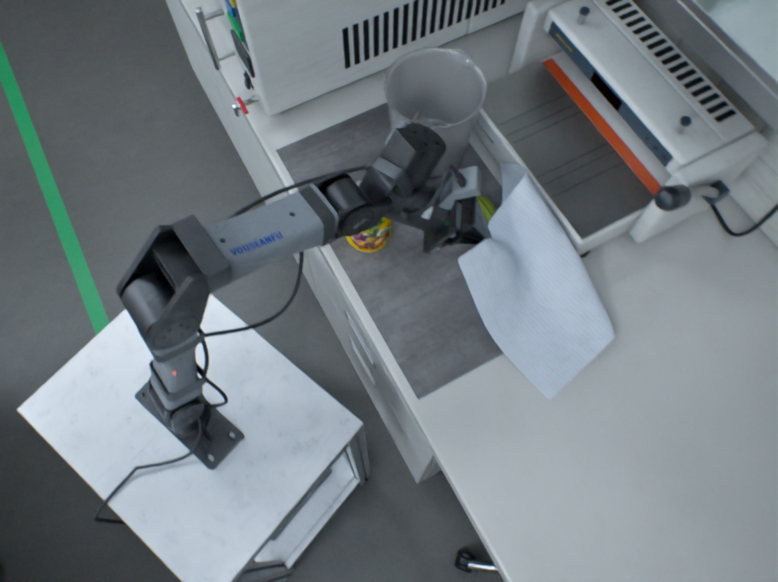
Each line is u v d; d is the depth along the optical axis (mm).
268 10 890
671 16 629
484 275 894
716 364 924
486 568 1539
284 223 690
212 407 920
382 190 767
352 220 727
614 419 889
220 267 625
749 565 812
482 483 852
